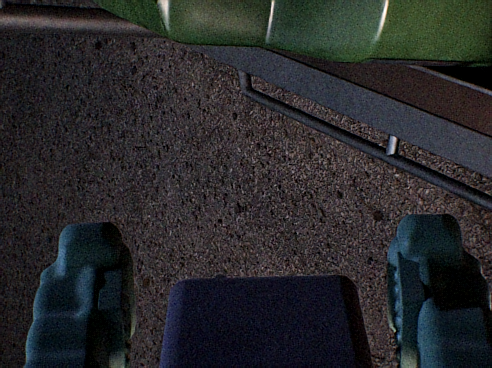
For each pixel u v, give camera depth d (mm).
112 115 2823
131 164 2748
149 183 2677
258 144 2295
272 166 2261
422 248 295
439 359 251
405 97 980
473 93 913
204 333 184
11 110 3353
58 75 3077
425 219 301
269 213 2274
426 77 958
